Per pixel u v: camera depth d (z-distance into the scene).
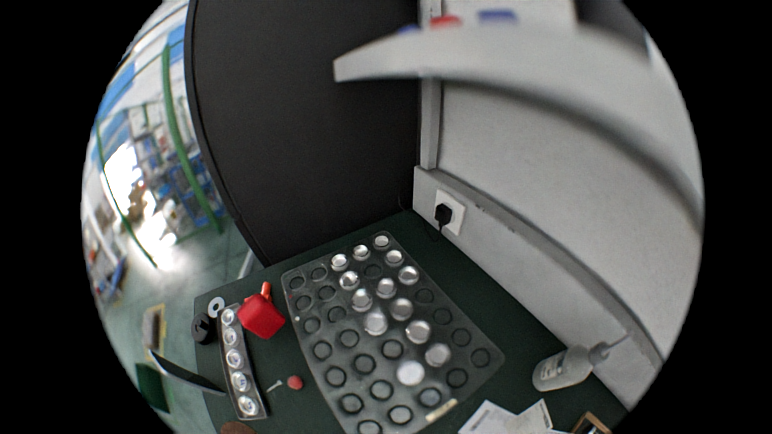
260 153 0.305
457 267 0.407
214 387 0.132
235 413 0.116
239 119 0.247
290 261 0.424
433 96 0.356
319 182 0.413
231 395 0.139
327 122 0.351
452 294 0.355
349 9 0.224
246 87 0.223
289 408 0.167
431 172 0.459
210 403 0.103
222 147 0.251
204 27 0.092
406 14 0.277
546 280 0.250
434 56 0.095
